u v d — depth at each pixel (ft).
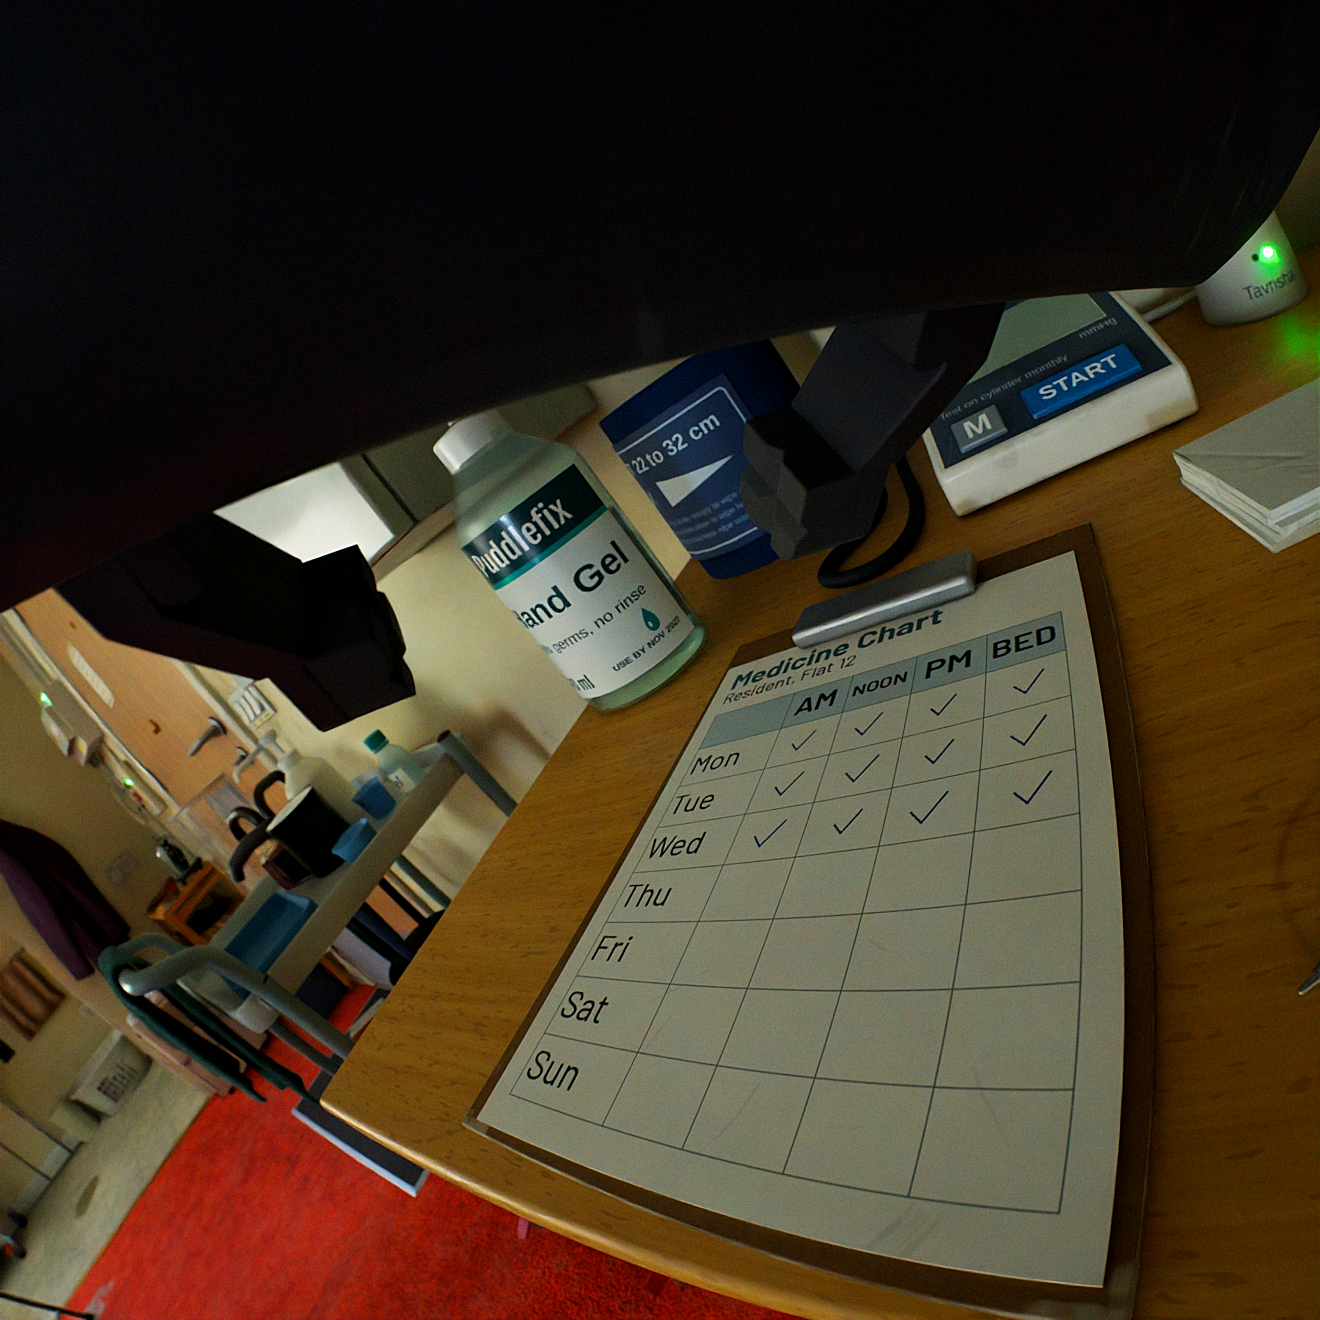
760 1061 0.394
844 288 0.168
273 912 2.425
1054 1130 0.249
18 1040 8.083
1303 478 0.416
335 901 1.974
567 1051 0.504
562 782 1.016
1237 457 0.501
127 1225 5.169
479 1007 0.650
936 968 0.373
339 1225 3.889
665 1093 0.414
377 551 1.177
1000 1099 0.280
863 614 0.770
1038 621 0.582
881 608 0.754
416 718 3.036
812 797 0.596
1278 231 0.678
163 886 6.874
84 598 0.166
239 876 2.981
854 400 0.285
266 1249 3.960
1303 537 0.425
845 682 0.721
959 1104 0.292
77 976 6.007
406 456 1.196
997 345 0.879
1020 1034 0.303
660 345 0.165
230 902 7.418
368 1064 0.670
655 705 1.040
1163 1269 0.172
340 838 2.342
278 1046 7.030
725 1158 0.344
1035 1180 0.234
